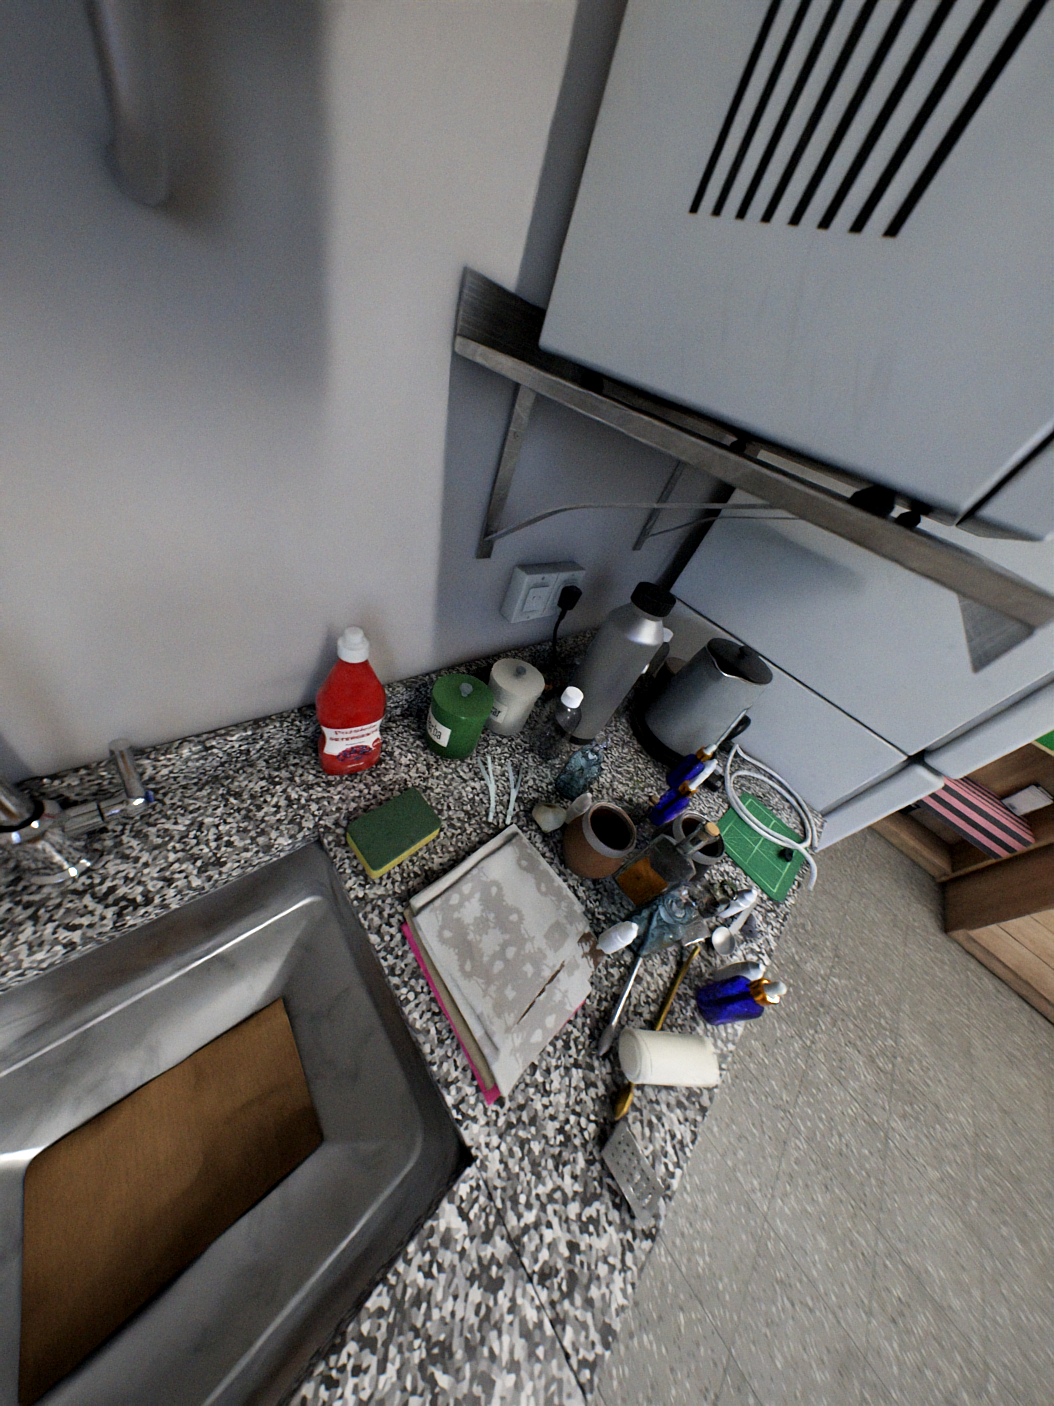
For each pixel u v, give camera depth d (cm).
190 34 17.6
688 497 76.7
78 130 17.5
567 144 28.5
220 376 25.4
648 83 22.2
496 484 44.5
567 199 30.8
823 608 68.5
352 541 38.8
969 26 14.7
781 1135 108.3
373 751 49.9
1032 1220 111.9
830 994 142.7
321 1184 38.9
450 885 42.9
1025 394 16.0
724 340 22.8
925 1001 152.7
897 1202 105.5
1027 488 16.6
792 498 18.7
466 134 25.0
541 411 42.4
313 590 39.8
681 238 23.0
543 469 48.2
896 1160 112.3
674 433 21.8
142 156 16.0
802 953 151.4
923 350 17.6
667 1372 76.0
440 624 55.7
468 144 25.4
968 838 191.8
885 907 182.2
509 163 27.3
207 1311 32.7
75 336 21.0
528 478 47.7
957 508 18.1
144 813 40.5
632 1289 28.2
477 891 43.4
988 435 16.9
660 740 71.2
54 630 28.9
